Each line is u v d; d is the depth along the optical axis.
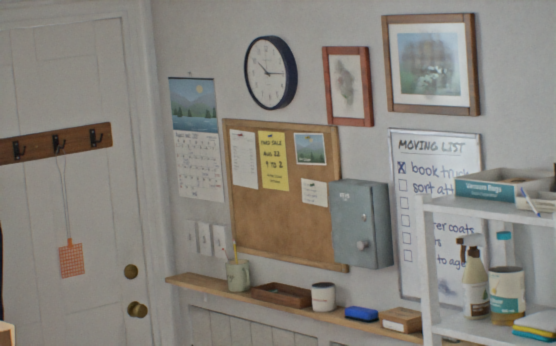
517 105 3.715
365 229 4.173
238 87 4.699
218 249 4.884
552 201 3.305
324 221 4.428
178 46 4.946
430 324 3.622
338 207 4.258
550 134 3.640
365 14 4.136
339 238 4.278
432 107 3.944
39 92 4.818
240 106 4.707
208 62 4.815
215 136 4.842
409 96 4.020
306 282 4.571
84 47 4.912
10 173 4.782
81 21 4.923
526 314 3.656
